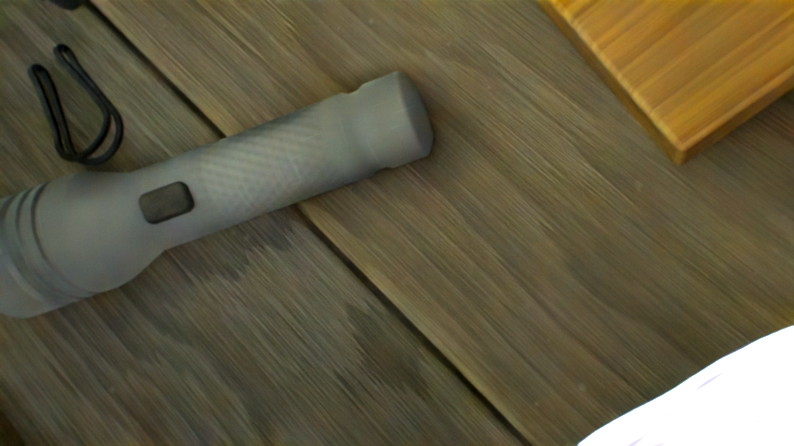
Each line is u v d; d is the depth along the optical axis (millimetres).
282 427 262
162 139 293
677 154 216
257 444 265
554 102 246
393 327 254
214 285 278
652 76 214
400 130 233
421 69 263
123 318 289
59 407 293
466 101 256
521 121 249
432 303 251
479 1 259
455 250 251
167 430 277
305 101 276
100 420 286
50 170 308
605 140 239
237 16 289
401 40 266
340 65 273
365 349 256
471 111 255
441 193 255
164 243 259
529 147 247
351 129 236
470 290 248
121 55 304
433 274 252
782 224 221
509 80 252
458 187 253
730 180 227
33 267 255
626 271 233
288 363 265
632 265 232
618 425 64
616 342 231
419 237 256
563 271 239
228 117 286
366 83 242
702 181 229
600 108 241
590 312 235
